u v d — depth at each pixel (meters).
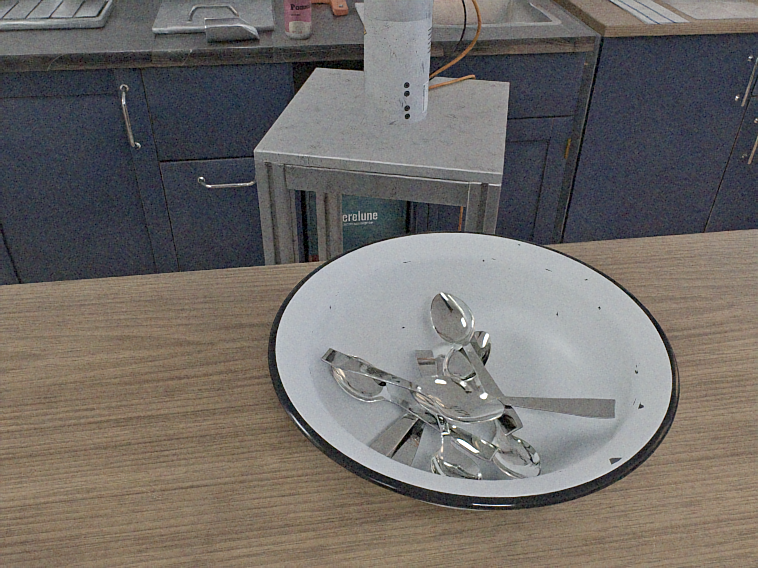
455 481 0.386
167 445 0.483
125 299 0.617
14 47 1.583
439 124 0.969
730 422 0.509
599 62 1.882
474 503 0.367
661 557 0.419
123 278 0.643
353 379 0.516
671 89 1.964
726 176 2.176
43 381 0.532
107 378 0.536
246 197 1.867
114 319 0.594
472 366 0.527
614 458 0.396
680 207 2.220
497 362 0.556
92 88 1.634
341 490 0.455
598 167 2.081
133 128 1.706
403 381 0.491
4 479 0.458
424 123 0.971
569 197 2.147
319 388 0.500
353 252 0.560
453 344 0.533
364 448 0.405
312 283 0.527
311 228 2.014
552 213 2.056
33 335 0.576
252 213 1.899
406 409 0.490
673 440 0.494
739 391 0.535
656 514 0.444
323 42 1.649
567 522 0.438
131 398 0.519
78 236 1.864
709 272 0.666
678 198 2.197
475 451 0.464
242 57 1.625
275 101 1.723
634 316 0.503
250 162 1.808
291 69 1.700
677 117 2.022
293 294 0.513
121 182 1.792
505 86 1.094
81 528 0.429
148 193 1.815
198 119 1.719
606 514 0.443
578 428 0.498
